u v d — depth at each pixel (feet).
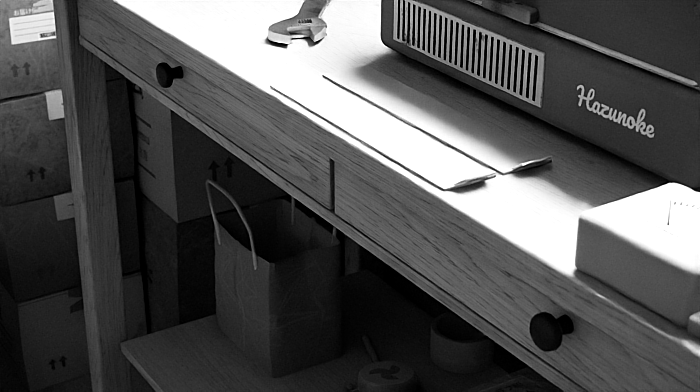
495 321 3.054
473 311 3.136
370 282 6.452
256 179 6.482
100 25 4.973
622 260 2.440
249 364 5.735
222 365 5.727
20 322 6.485
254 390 5.541
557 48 3.126
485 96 3.514
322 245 5.747
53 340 6.622
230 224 5.871
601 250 2.484
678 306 2.342
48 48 6.008
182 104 4.435
